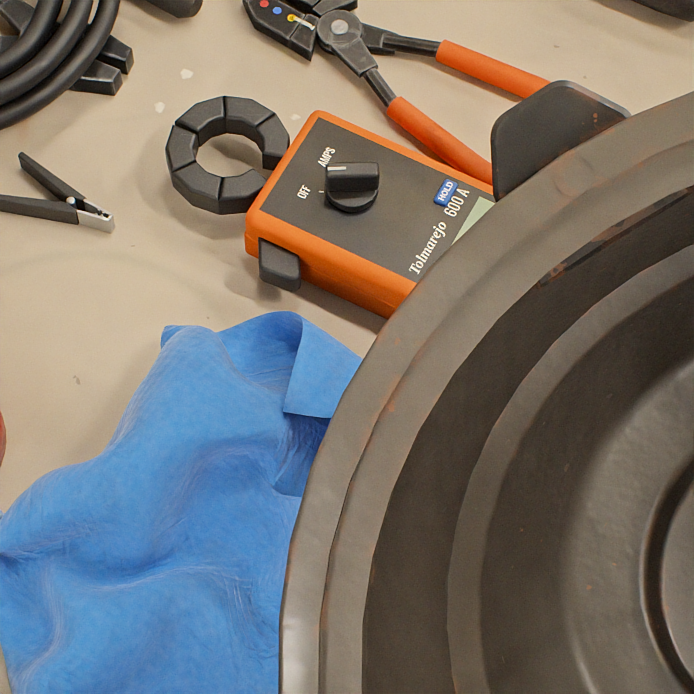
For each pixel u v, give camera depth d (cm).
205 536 80.7
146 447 77.5
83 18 89.5
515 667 71.1
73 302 86.8
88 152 90.7
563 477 72.0
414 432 59.8
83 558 79.2
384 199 85.4
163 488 78.1
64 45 88.6
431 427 62.1
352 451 59.6
